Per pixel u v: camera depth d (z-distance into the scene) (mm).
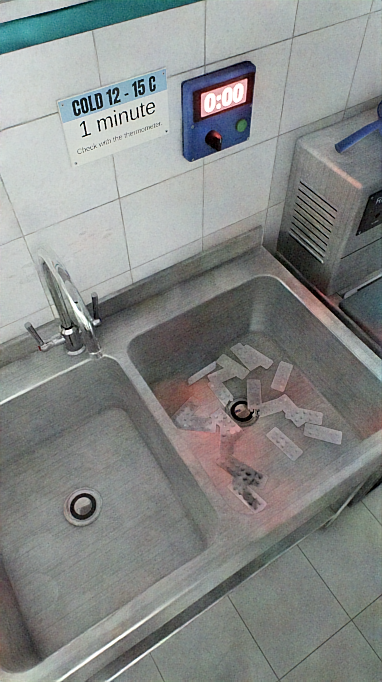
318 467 1171
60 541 1077
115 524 1097
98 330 1141
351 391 1166
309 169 1076
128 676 1488
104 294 1127
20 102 725
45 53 697
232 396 1287
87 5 683
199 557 847
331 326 1141
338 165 1011
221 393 1293
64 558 1056
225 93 875
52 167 828
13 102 720
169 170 974
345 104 1125
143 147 902
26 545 1073
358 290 1241
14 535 1085
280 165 1150
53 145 802
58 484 1152
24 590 1020
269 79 952
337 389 1213
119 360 1091
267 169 1135
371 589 1622
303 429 1229
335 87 1069
